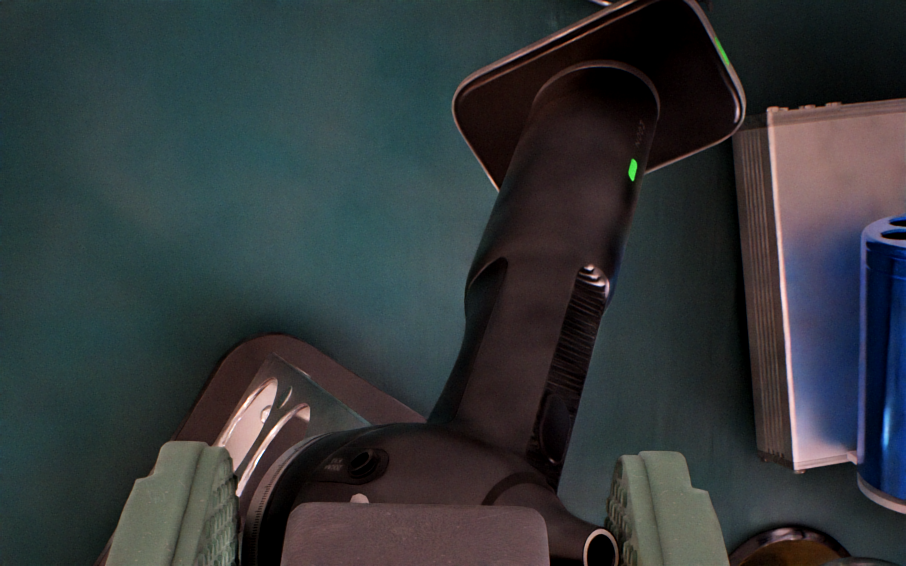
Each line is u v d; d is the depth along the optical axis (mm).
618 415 641
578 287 305
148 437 608
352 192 602
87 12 571
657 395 642
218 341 605
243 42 583
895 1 625
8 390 595
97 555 614
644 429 644
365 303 612
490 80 379
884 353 542
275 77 588
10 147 576
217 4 578
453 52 598
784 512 663
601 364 635
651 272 631
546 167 334
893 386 543
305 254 604
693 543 228
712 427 649
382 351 618
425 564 176
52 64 572
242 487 526
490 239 323
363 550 178
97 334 596
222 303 602
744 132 603
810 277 595
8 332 590
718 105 369
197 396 600
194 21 578
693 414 647
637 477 244
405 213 608
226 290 602
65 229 586
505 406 277
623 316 632
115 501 611
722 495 657
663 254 630
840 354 604
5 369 593
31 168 579
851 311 601
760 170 594
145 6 574
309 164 597
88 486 608
